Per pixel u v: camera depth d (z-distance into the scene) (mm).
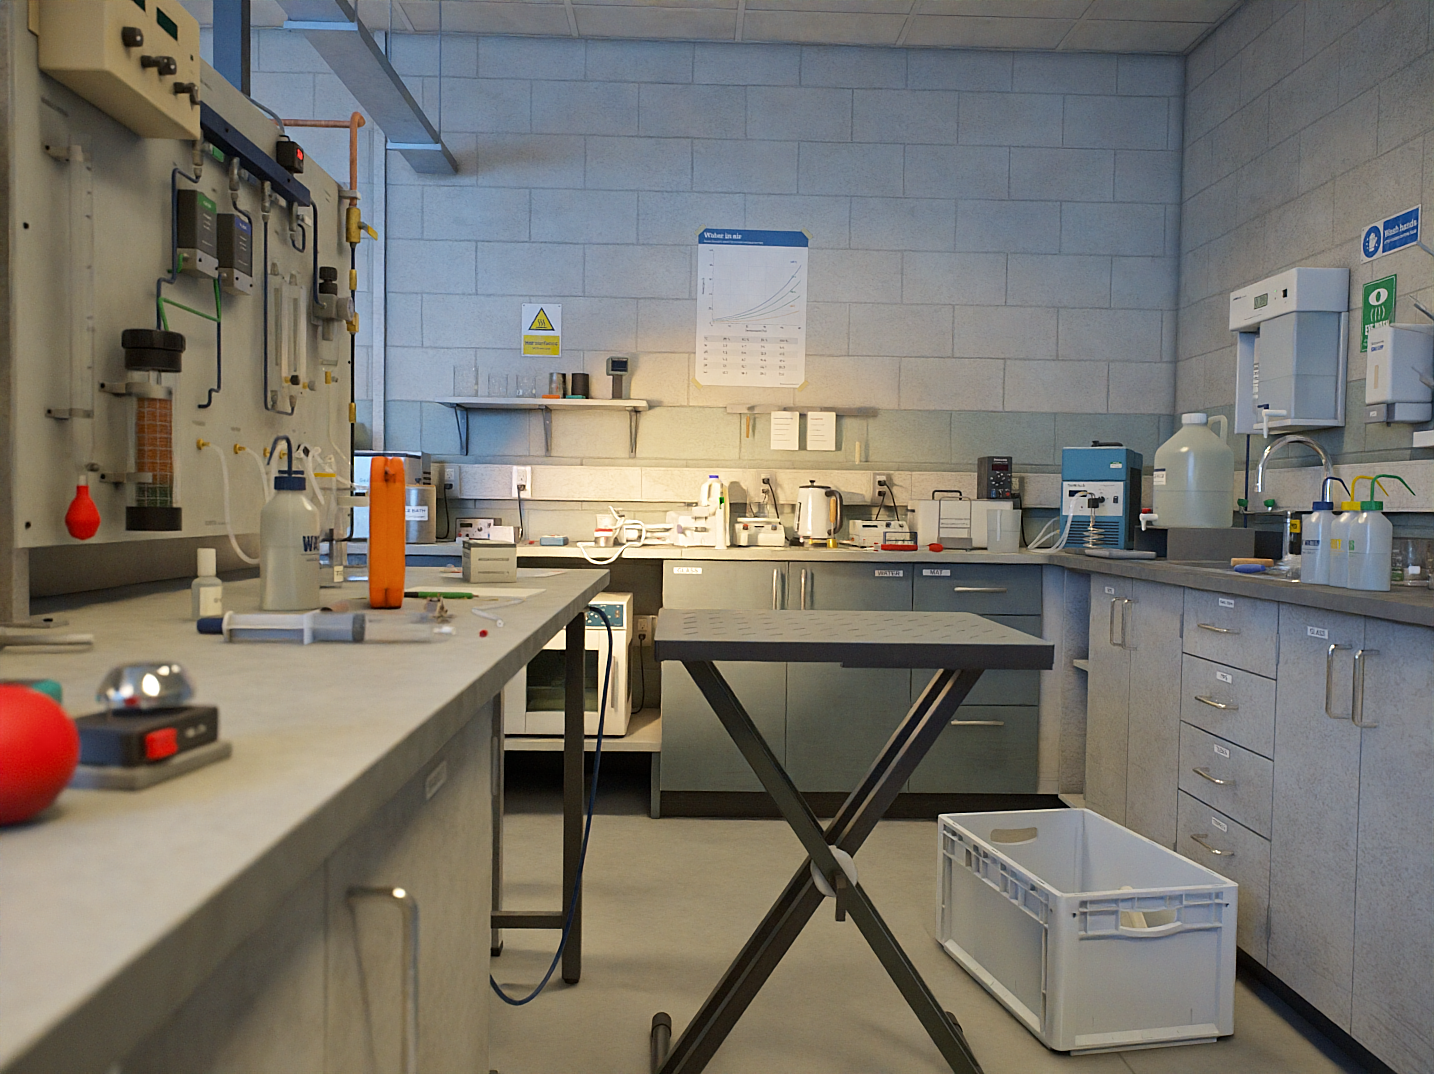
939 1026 1882
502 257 4357
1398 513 3043
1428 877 1867
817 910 2970
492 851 2628
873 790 1933
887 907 3001
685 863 3342
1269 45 3764
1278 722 2345
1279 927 2330
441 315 4359
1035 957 2292
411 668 975
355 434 4365
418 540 3766
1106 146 4411
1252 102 3873
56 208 1290
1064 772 3757
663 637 1725
